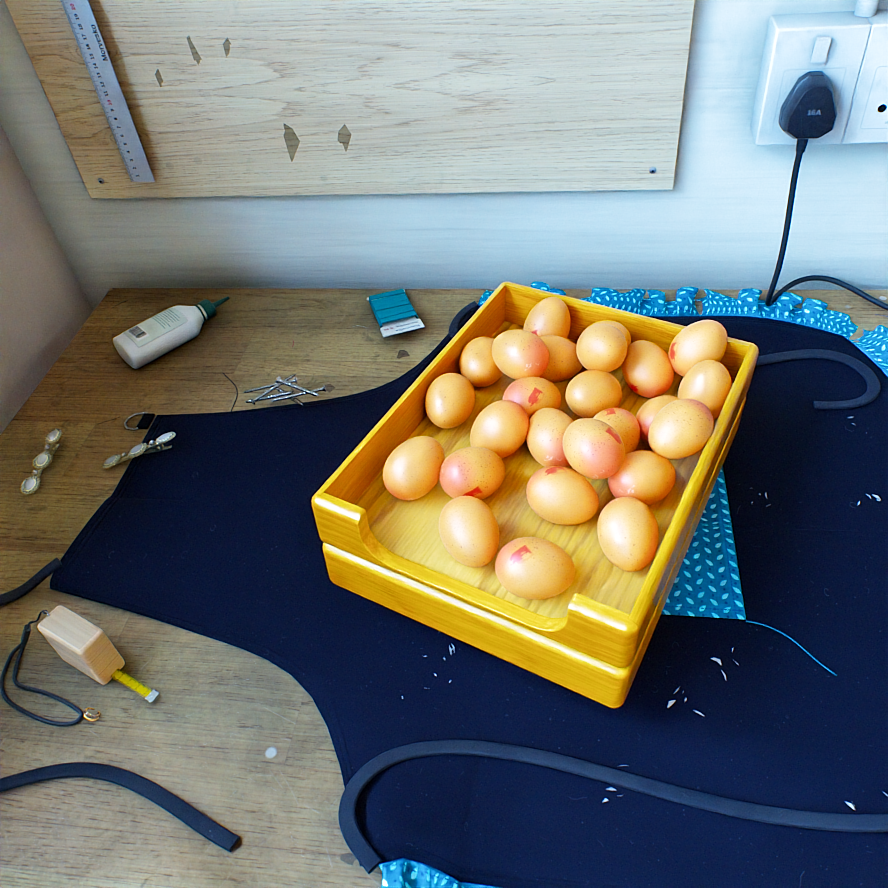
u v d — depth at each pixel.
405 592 0.612
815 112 0.775
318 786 0.586
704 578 0.686
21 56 0.911
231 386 0.928
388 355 0.945
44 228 1.059
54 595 0.732
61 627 0.641
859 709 0.593
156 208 1.031
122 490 0.819
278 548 0.748
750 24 0.793
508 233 0.992
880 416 0.805
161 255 1.083
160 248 1.075
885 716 0.587
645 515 0.575
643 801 0.558
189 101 0.907
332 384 0.915
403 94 0.870
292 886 0.539
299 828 0.566
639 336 0.758
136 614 0.709
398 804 0.561
